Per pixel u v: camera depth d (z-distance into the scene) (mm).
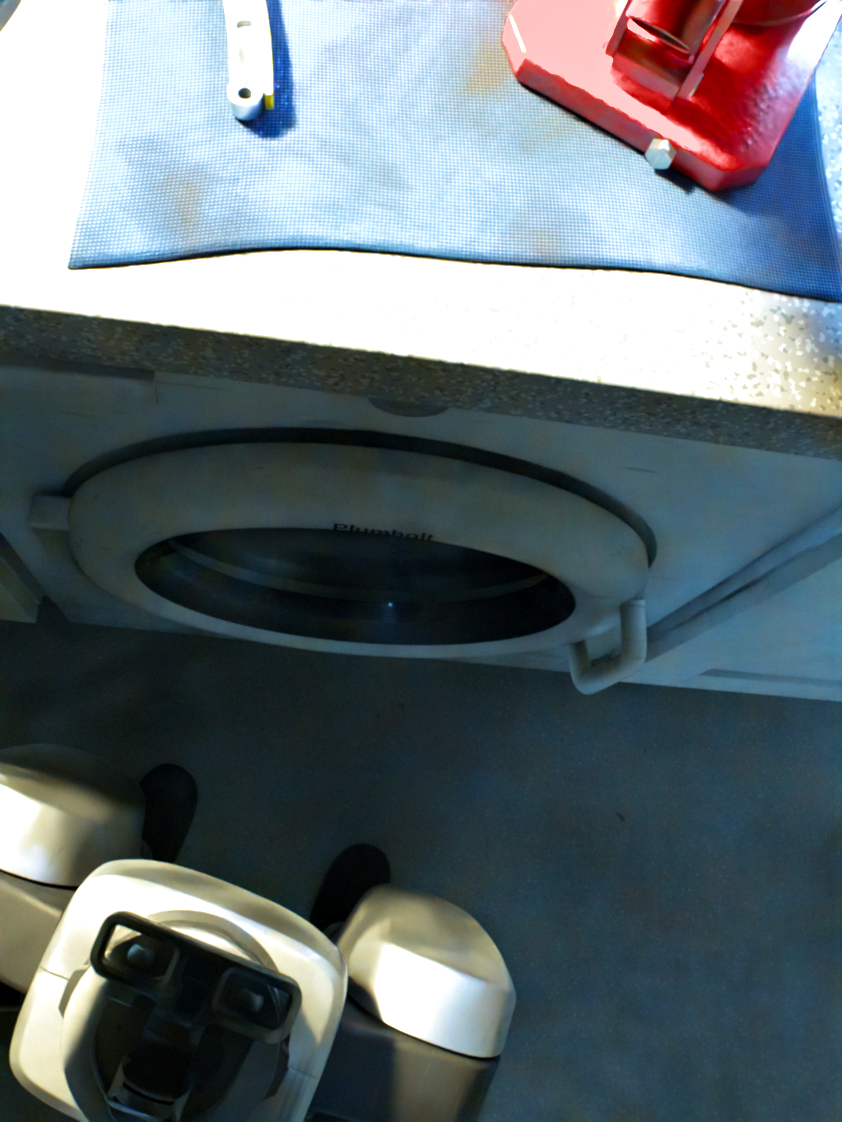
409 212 400
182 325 375
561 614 871
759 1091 1218
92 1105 395
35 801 521
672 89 400
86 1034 402
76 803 542
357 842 1222
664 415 419
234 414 620
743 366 408
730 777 1314
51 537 779
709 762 1314
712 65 423
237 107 392
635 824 1279
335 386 414
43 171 382
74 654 1226
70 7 403
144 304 375
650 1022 1220
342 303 387
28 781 540
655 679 1139
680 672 1095
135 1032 397
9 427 659
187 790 1188
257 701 1246
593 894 1249
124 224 380
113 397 534
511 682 1301
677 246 416
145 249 379
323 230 392
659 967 1239
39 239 375
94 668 1225
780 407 406
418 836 1235
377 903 615
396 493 636
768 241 424
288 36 414
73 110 391
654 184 423
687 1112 1199
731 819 1300
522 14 414
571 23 417
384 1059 498
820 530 732
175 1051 369
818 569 732
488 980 539
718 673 1109
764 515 721
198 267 382
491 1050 529
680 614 980
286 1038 450
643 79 403
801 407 407
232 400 601
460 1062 513
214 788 1212
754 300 417
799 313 419
